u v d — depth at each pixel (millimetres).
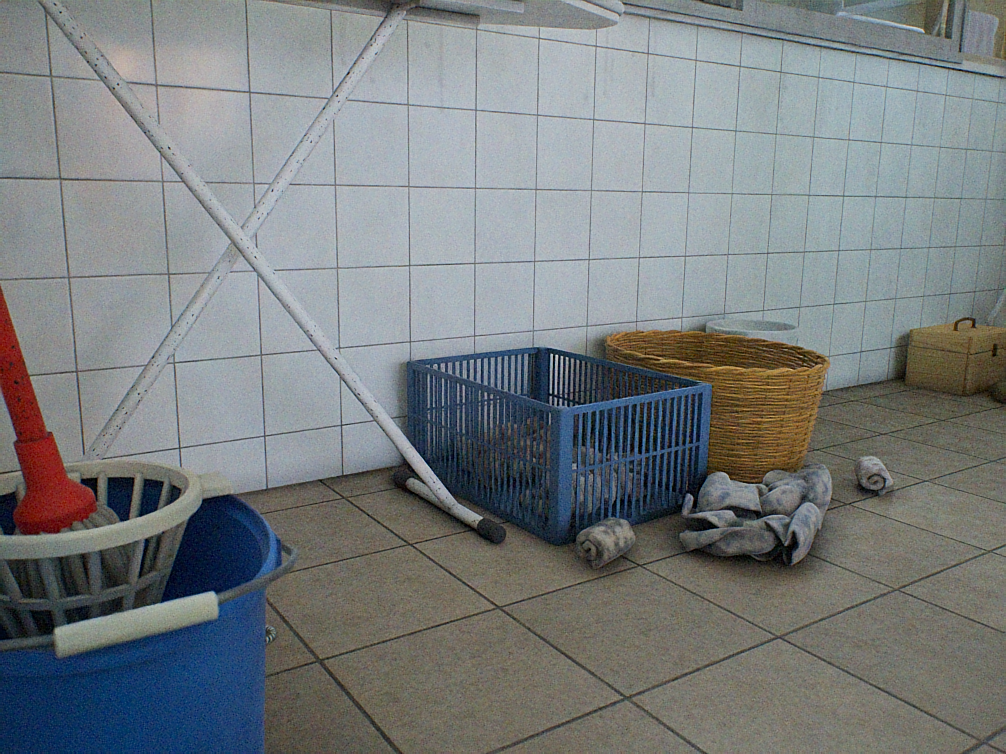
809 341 2401
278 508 1485
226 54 1417
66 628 492
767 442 1608
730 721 889
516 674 973
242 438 1545
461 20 1400
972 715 905
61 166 1313
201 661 566
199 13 1384
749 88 2100
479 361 1800
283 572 617
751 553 1265
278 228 1515
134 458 1447
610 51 1849
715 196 2100
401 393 1710
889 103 2416
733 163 2114
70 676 519
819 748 847
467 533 1383
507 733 865
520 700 922
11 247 1295
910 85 2455
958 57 2510
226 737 602
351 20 1524
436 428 1598
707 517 1314
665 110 1964
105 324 1386
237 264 1487
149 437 1455
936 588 1204
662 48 1927
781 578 1231
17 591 662
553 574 1235
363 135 1573
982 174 2744
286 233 1525
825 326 2430
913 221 2578
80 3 1290
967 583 1221
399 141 1614
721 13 1967
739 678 970
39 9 1263
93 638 495
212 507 792
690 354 2008
